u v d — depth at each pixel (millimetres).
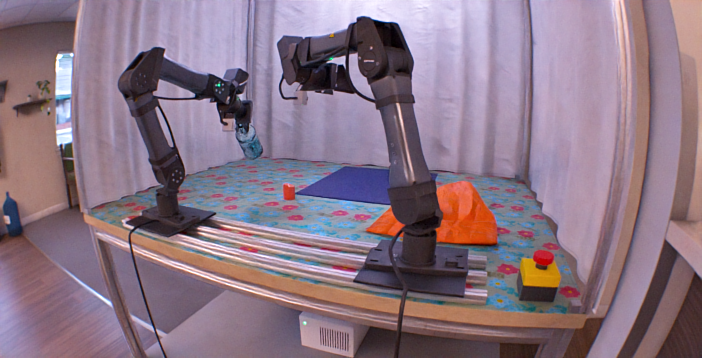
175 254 731
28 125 2567
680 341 285
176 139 1332
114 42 941
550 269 528
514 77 1348
